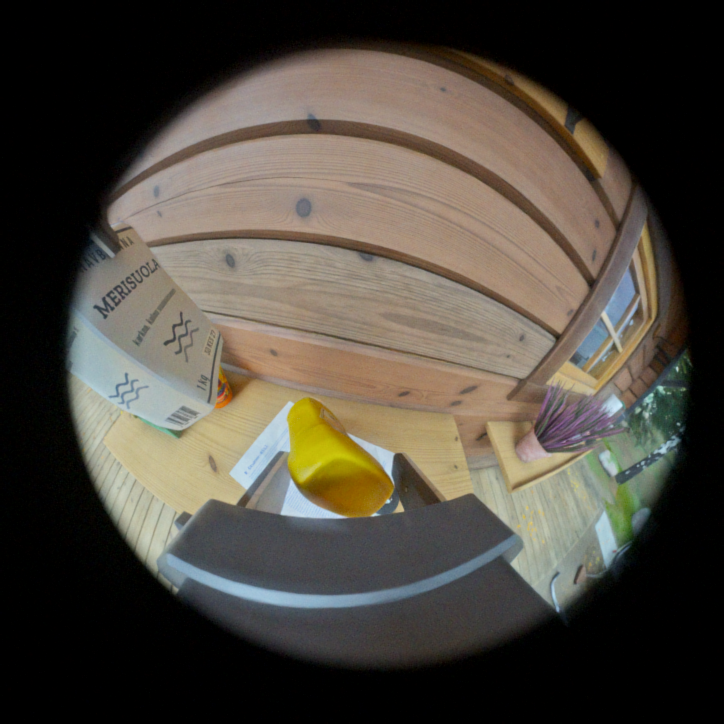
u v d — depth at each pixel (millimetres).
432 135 97
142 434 130
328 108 70
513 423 534
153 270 51
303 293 240
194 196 105
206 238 165
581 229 125
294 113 67
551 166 80
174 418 70
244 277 213
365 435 348
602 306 190
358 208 166
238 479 193
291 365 341
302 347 309
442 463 329
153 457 122
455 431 410
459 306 252
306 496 60
